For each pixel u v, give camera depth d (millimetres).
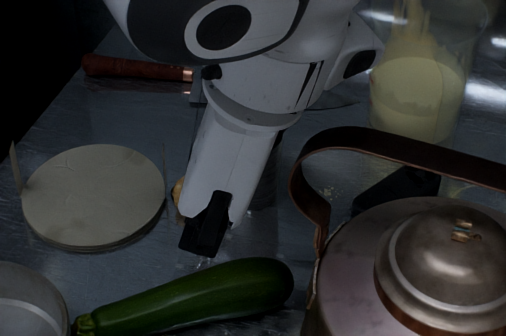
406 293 676
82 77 1131
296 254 940
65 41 1298
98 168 1012
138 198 981
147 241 949
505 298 671
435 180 990
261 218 974
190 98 1099
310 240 953
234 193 676
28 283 865
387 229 728
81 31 1449
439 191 1006
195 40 517
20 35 1185
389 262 693
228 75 618
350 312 700
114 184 995
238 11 513
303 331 761
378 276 695
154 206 973
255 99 620
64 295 900
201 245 705
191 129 1069
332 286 720
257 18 524
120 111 1089
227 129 643
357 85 1129
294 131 1069
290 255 939
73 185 993
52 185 993
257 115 652
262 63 599
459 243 673
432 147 649
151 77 1125
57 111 1087
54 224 954
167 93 1113
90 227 952
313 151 662
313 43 593
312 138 684
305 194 715
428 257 669
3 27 1144
